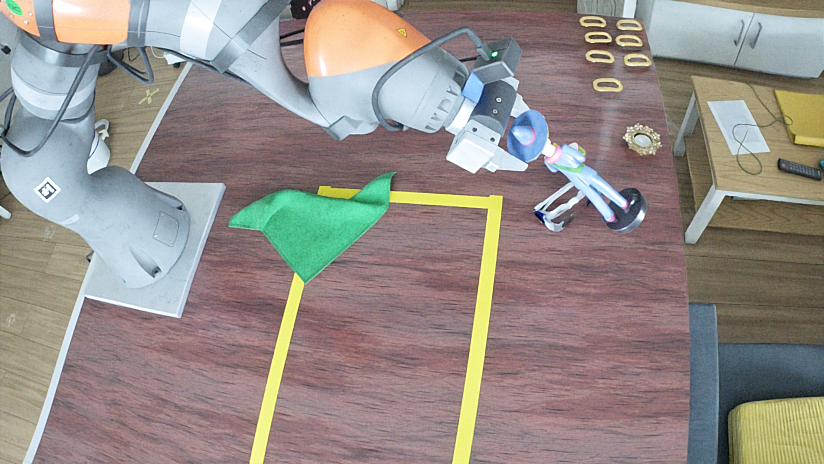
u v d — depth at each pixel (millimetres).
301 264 952
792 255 1596
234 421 823
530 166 979
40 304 2101
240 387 854
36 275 2203
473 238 923
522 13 1216
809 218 1511
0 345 2023
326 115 575
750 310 1539
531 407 760
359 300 901
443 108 562
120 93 2818
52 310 2066
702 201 1633
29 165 639
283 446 790
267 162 1101
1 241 2405
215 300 950
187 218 1032
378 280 914
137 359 913
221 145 1158
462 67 569
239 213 1031
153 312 959
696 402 927
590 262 861
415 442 763
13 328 2061
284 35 609
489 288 871
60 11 389
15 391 1873
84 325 977
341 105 560
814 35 1736
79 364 929
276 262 969
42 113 565
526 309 841
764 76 2040
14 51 504
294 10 1955
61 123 680
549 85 1076
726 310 1562
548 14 1201
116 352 929
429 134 1059
